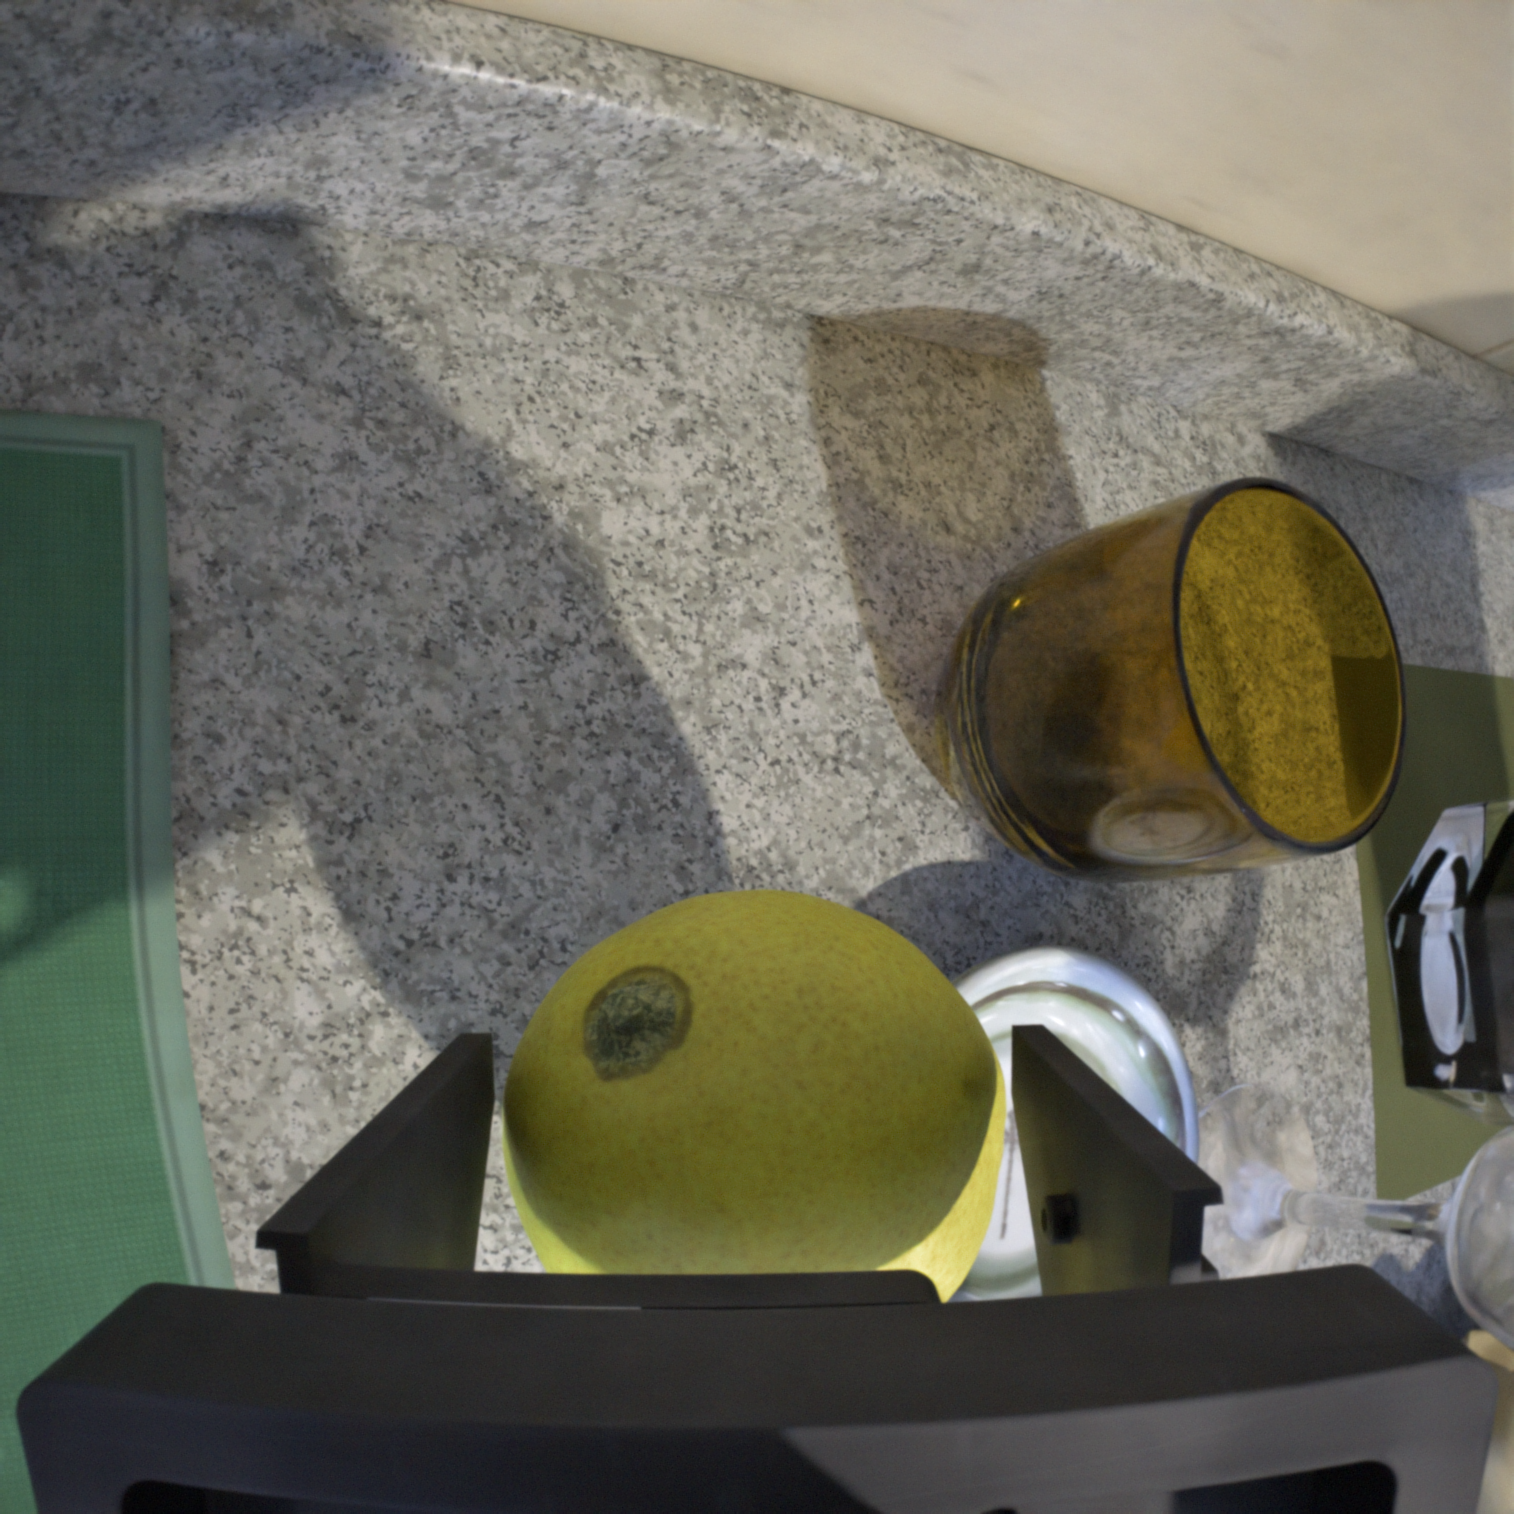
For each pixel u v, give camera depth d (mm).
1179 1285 89
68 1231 188
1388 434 383
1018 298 291
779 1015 157
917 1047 163
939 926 289
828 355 300
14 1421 176
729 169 233
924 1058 163
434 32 194
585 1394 75
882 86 238
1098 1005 288
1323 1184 345
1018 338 313
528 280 263
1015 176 258
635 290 276
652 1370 78
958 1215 165
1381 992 371
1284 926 351
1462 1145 385
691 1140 150
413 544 242
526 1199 164
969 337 312
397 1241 122
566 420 263
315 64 188
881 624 295
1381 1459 71
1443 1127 380
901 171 241
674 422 276
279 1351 78
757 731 273
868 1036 159
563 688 253
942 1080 164
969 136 256
